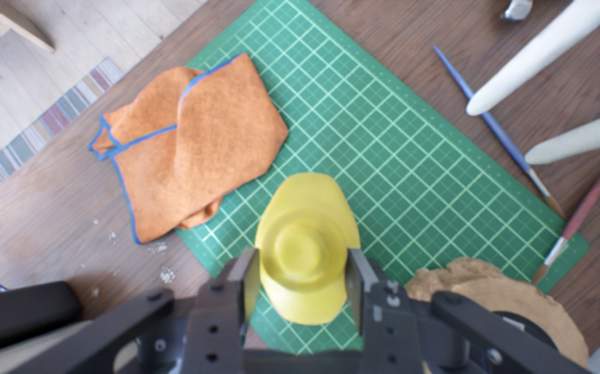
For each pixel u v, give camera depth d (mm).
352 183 303
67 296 305
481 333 72
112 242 323
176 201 286
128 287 312
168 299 87
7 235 338
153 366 86
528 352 66
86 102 1378
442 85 314
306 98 325
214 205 307
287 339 284
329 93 323
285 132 310
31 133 1381
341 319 282
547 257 268
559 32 132
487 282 188
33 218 338
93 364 65
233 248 305
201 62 347
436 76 317
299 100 326
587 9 118
